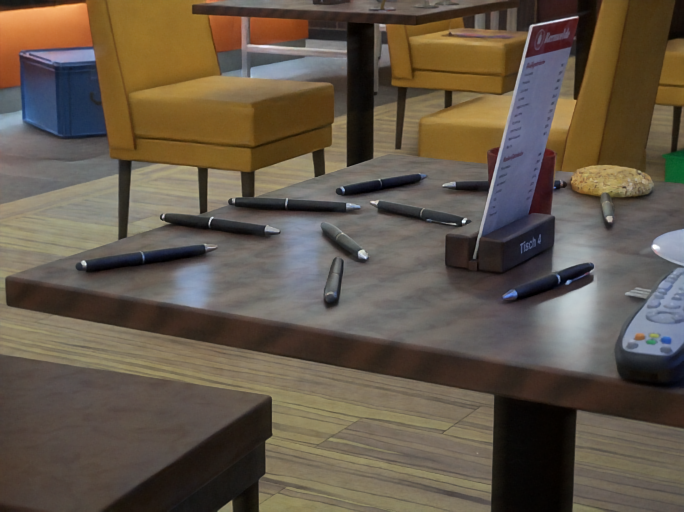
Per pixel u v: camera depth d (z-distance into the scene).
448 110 4.145
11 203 5.179
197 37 4.844
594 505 2.665
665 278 1.152
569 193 1.632
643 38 3.875
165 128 4.421
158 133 4.439
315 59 9.451
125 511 1.550
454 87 6.043
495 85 5.952
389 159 1.831
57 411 1.789
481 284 1.260
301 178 5.626
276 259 1.342
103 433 1.718
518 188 1.343
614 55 3.757
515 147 1.301
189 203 5.183
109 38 4.427
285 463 2.858
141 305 1.214
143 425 1.744
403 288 1.247
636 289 1.232
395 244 1.399
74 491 1.553
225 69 8.800
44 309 1.269
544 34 1.268
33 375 1.920
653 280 1.273
